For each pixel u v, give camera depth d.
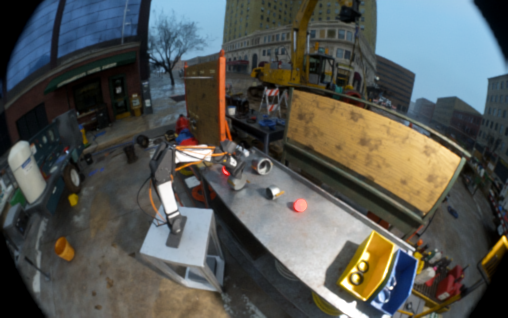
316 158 1.323
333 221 0.709
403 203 0.794
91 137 3.479
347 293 0.369
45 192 0.530
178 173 2.248
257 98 8.515
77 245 0.766
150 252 0.516
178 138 2.213
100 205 1.444
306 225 0.694
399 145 0.731
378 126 0.825
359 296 0.309
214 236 0.914
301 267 0.503
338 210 0.774
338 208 0.788
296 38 6.314
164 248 0.555
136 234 1.282
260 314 0.804
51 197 0.638
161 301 0.746
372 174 0.944
